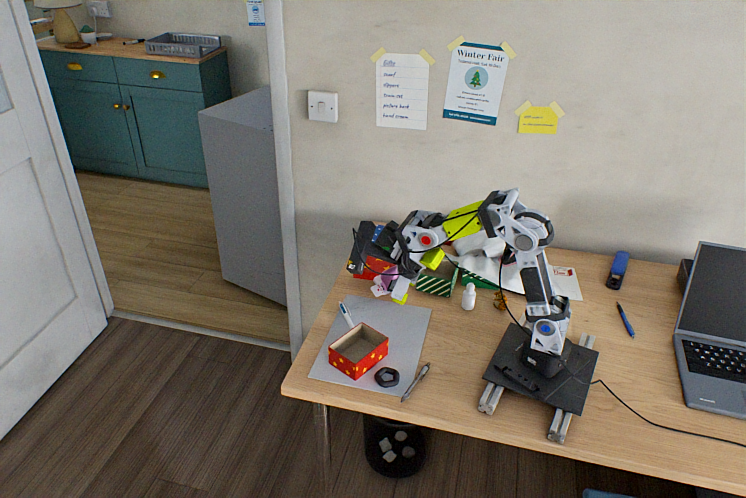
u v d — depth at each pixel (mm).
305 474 1864
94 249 2368
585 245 1681
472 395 1197
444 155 1644
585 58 1410
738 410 1153
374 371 1246
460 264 1553
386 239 1212
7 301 1914
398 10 1463
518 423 1136
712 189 1500
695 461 1068
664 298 1489
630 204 1579
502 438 1120
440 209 1742
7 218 1868
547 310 1109
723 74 1351
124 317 2511
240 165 2291
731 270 1280
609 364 1280
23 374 2013
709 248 1282
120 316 2516
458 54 1482
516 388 1166
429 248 1155
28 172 1929
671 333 1373
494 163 1617
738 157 1441
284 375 2236
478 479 1860
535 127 1532
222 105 2351
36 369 2072
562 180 1592
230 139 2251
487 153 1607
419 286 1490
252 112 2287
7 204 1860
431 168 1676
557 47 1413
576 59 1416
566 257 1645
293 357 2254
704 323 1322
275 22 1549
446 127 1597
